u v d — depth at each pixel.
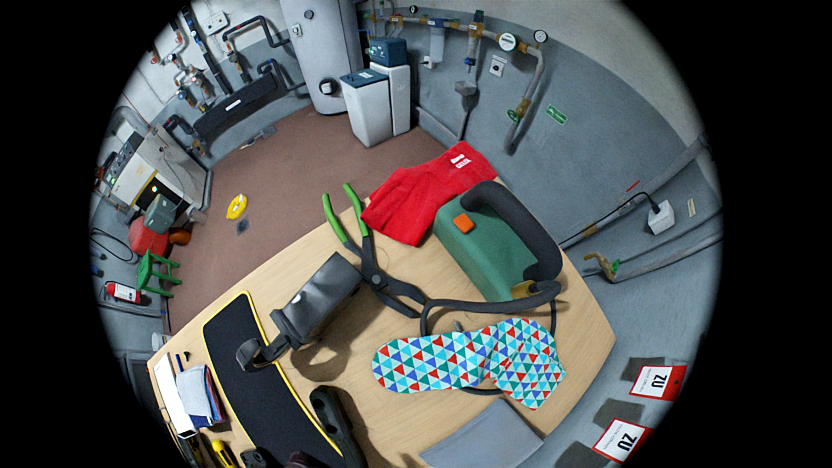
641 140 0.327
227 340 0.207
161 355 0.153
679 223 0.162
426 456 0.143
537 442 0.127
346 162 1.543
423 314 0.221
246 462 0.092
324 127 1.804
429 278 0.266
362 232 0.283
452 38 0.786
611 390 0.124
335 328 0.235
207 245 1.219
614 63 0.248
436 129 1.575
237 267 1.143
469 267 0.232
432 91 1.290
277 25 0.964
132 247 0.626
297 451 0.136
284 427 0.155
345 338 0.230
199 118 1.106
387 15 0.952
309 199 1.387
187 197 1.110
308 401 0.184
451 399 0.191
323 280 0.207
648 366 0.074
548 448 0.120
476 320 0.238
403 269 0.271
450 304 0.168
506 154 1.099
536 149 0.878
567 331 0.218
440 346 0.216
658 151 0.272
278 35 1.076
